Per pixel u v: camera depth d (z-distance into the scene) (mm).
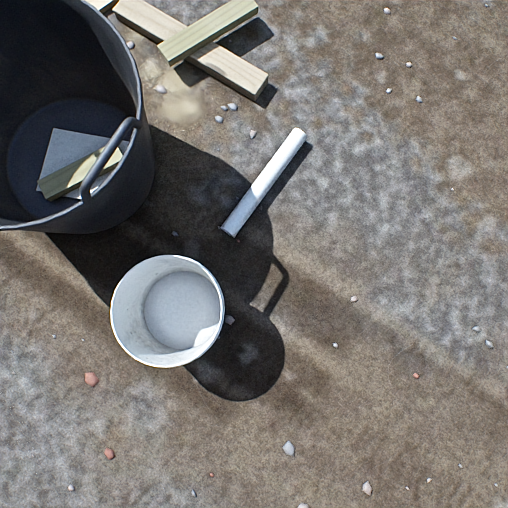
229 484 899
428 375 937
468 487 900
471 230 990
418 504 895
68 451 907
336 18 1074
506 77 1052
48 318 951
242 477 901
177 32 1023
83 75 942
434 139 1025
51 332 946
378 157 1016
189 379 932
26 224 649
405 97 1042
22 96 969
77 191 980
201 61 1012
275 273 971
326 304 960
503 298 965
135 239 981
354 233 987
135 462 904
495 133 1028
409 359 942
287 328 951
